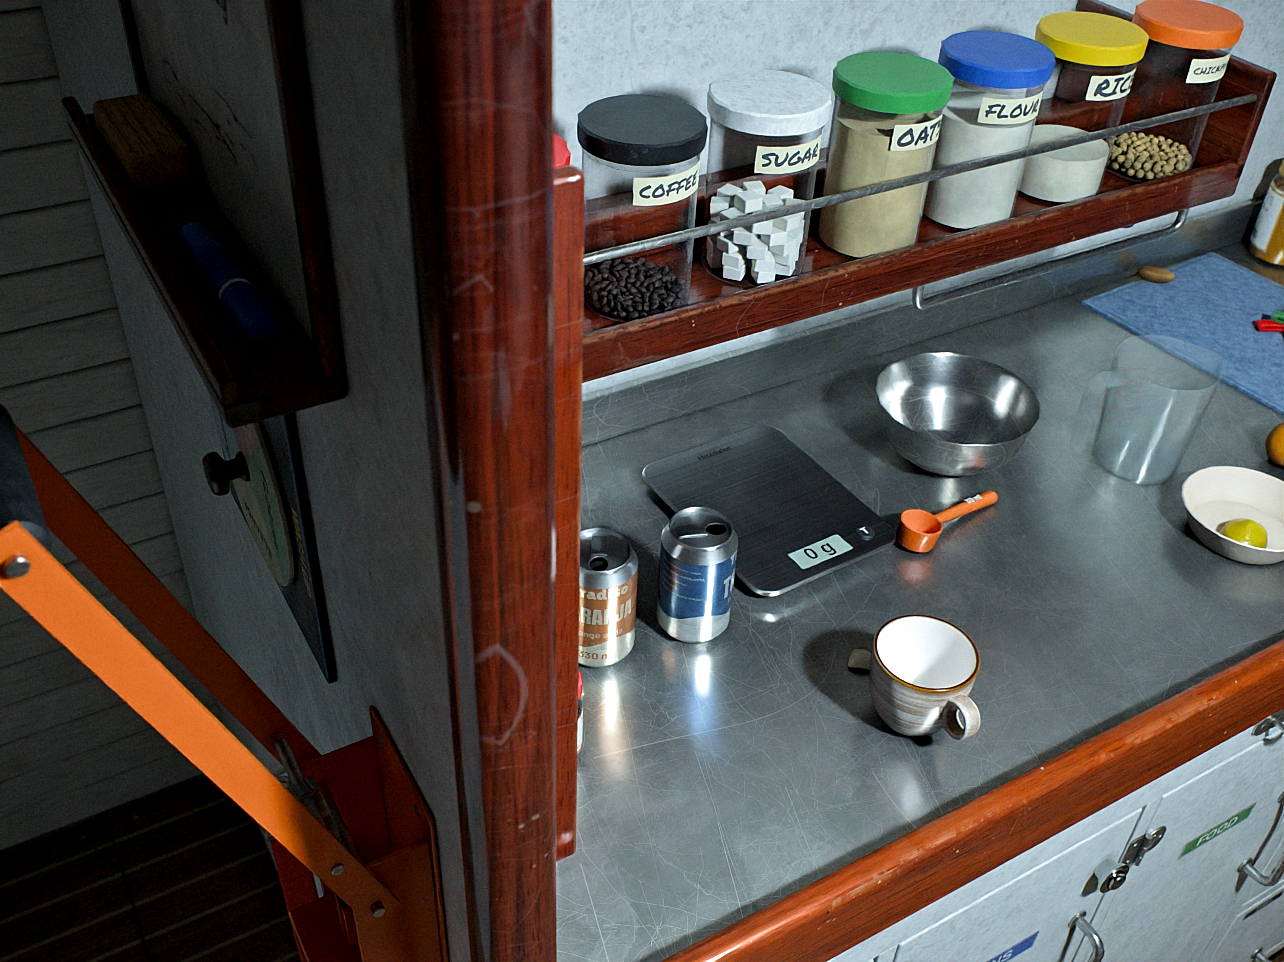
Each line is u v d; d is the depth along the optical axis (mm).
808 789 997
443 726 670
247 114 630
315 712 1083
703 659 1103
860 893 889
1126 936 1375
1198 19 1169
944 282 1507
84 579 1784
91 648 553
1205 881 1412
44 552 514
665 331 976
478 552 502
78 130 816
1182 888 1380
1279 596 1195
